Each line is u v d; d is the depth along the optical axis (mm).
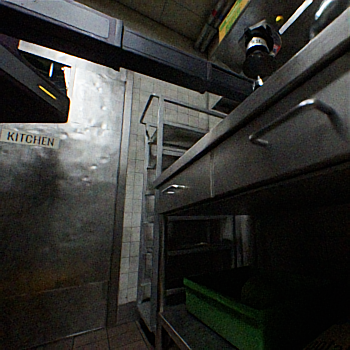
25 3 445
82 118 1379
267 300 674
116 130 1486
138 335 1126
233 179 423
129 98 1577
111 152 1440
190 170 625
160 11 1774
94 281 1248
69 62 1397
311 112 277
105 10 1614
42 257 1139
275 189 387
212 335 637
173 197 741
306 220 972
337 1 264
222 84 720
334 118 249
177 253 1105
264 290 693
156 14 1797
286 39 796
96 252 1281
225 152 459
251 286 711
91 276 1245
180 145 1534
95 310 1223
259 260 1218
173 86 1830
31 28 471
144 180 1402
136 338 1095
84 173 1325
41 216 1169
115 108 1512
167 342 986
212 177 503
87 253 1255
